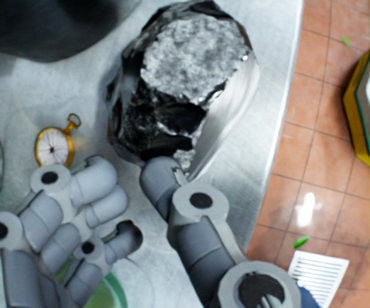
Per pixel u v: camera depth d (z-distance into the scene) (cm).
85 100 23.3
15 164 24.8
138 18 22.5
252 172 21.0
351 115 90.5
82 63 23.4
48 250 9.1
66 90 23.7
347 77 97.7
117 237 11.9
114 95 16.2
